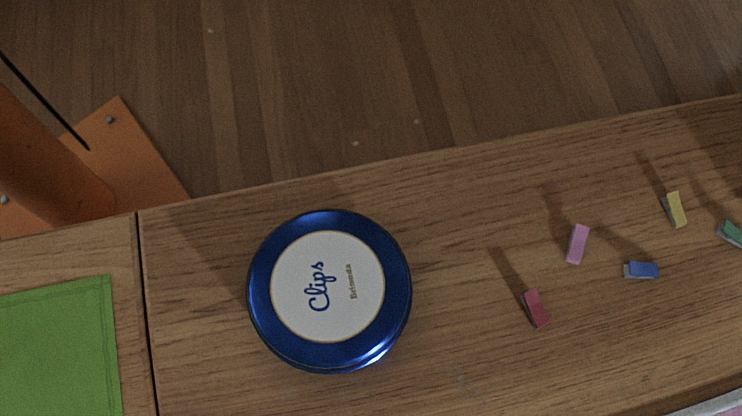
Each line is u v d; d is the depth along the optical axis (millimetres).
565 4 1454
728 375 409
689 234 450
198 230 458
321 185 470
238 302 438
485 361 420
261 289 396
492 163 474
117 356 424
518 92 1363
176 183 1284
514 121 1337
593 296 435
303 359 380
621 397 408
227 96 1372
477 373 417
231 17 1453
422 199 464
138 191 1279
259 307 392
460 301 436
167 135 1340
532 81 1373
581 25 1430
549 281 440
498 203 462
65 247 455
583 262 444
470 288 439
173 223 461
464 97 1360
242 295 440
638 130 483
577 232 442
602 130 483
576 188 465
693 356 416
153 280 445
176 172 1307
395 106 1354
